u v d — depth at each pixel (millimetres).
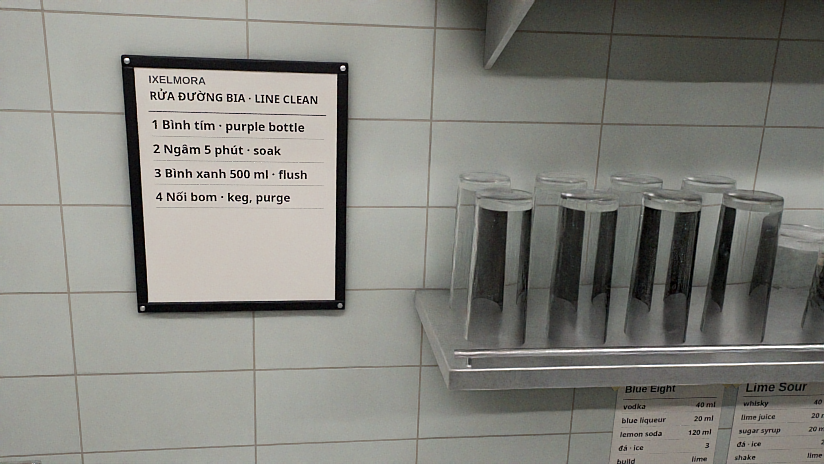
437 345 744
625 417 980
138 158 801
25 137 792
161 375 881
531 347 740
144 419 893
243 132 811
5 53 768
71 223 821
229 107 802
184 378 886
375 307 894
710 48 864
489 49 807
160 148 804
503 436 964
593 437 982
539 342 753
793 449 1027
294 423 920
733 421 1003
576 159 878
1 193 804
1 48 766
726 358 733
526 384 699
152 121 795
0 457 882
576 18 834
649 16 845
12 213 811
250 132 812
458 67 831
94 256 834
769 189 921
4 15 759
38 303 840
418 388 930
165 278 842
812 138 910
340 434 933
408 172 856
